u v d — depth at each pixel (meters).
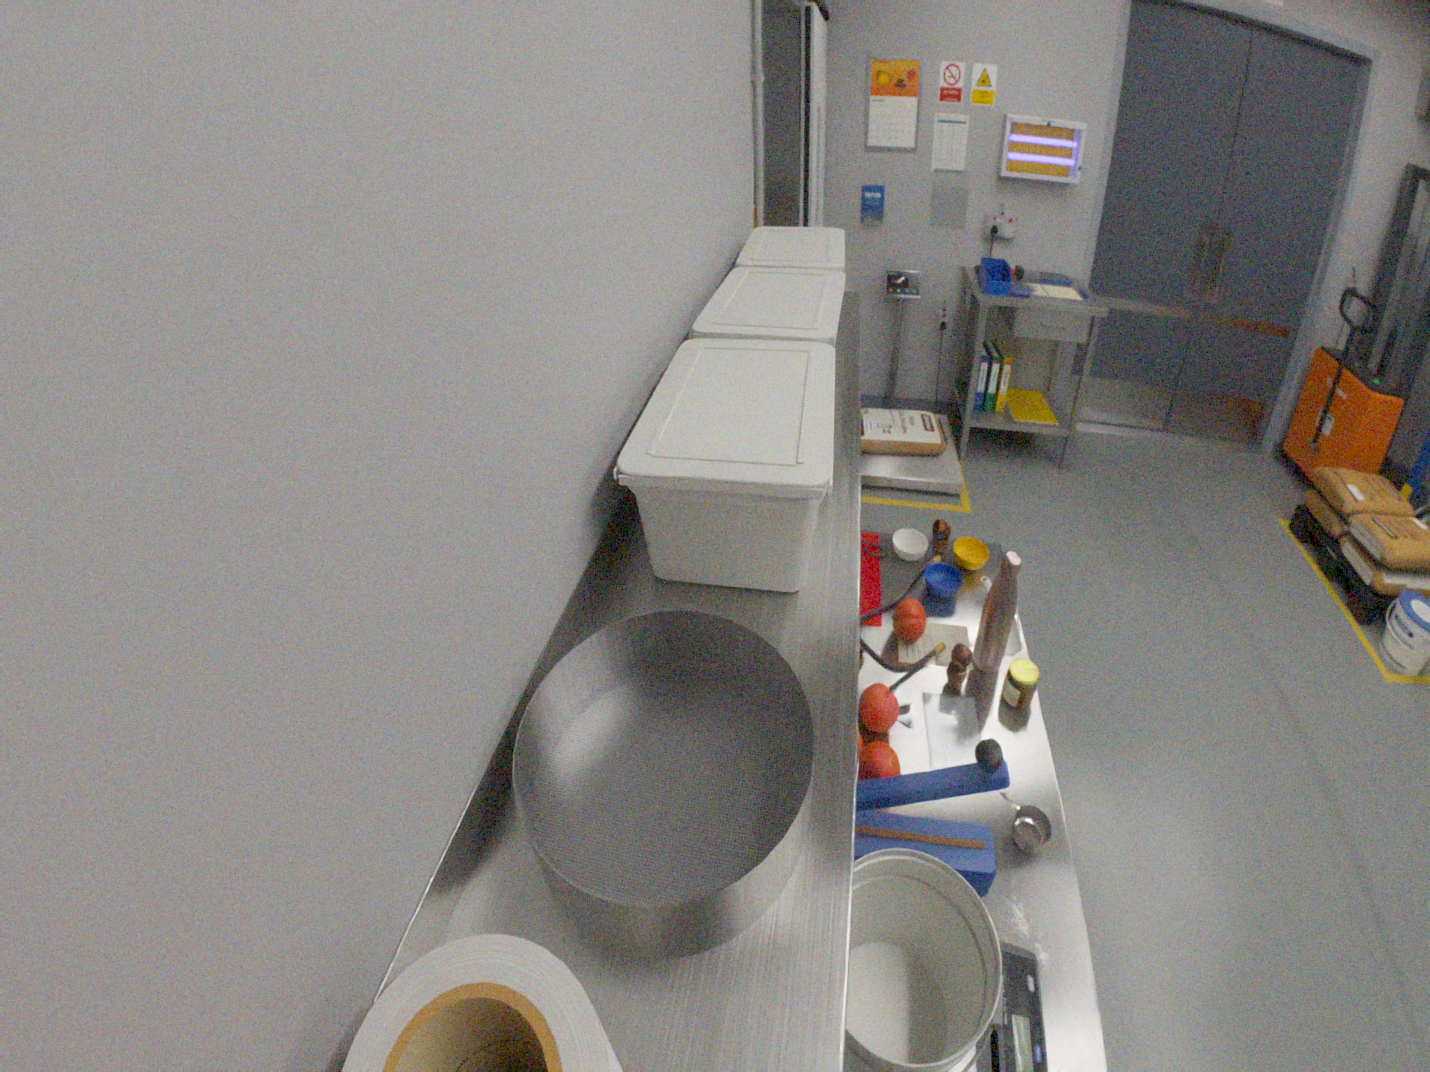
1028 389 3.900
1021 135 3.202
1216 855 1.750
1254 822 1.807
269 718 0.235
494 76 0.360
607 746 0.478
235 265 0.202
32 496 0.133
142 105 0.151
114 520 0.162
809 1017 0.327
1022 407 3.687
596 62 0.507
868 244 3.745
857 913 0.751
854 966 0.773
